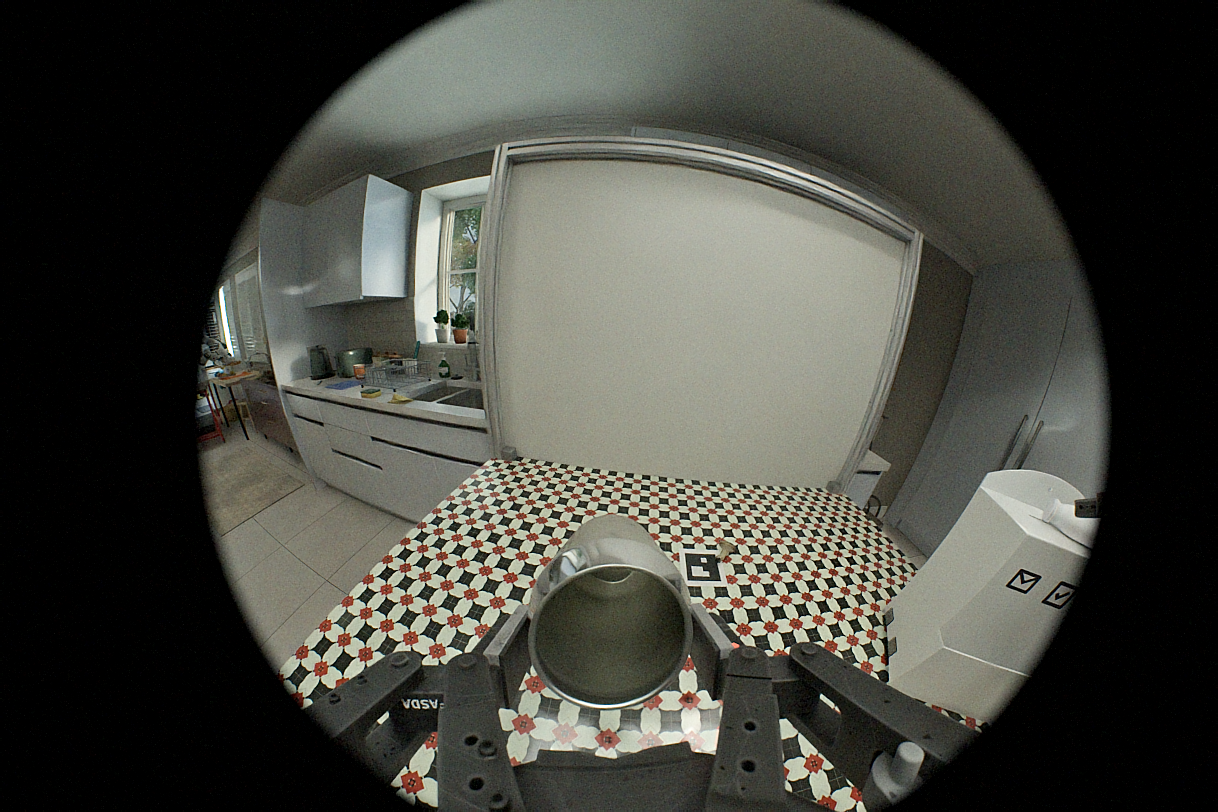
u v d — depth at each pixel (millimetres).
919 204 792
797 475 761
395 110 437
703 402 674
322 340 1020
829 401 666
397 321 1223
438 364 1343
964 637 147
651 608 124
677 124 808
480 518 474
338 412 841
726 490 729
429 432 870
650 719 197
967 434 1133
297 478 1033
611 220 508
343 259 757
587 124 819
